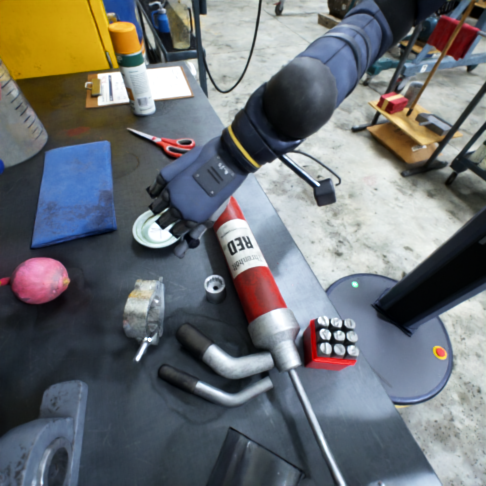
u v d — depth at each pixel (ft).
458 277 2.544
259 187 1.963
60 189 1.844
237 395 1.088
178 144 2.179
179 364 1.242
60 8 2.621
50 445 0.878
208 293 1.335
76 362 1.234
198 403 1.153
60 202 1.773
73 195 1.815
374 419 1.139
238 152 0.912
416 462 1.059
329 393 1.191
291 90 0.788
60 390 1.110
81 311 1.376
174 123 2.428
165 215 1.077
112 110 2.527
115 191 1.894
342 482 0.864
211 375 1.219
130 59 2.110
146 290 1.158
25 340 1.284
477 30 5.249
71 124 2.370
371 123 7.879
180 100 2.677
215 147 0.962
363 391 1.200
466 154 6.083
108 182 1.893
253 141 0.877
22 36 2.681
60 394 1.101
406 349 3.351
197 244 1.146
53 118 2.418
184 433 1.090
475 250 2.295
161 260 1.570
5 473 0.755
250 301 1.235
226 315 1.386
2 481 0.736
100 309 1.385
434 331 3.497
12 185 1.899
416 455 1.072
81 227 1.650
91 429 1.089
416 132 6.290
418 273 2.896
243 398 1.077
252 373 1.132
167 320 1.361
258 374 1.227
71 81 2.845
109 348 1.274
